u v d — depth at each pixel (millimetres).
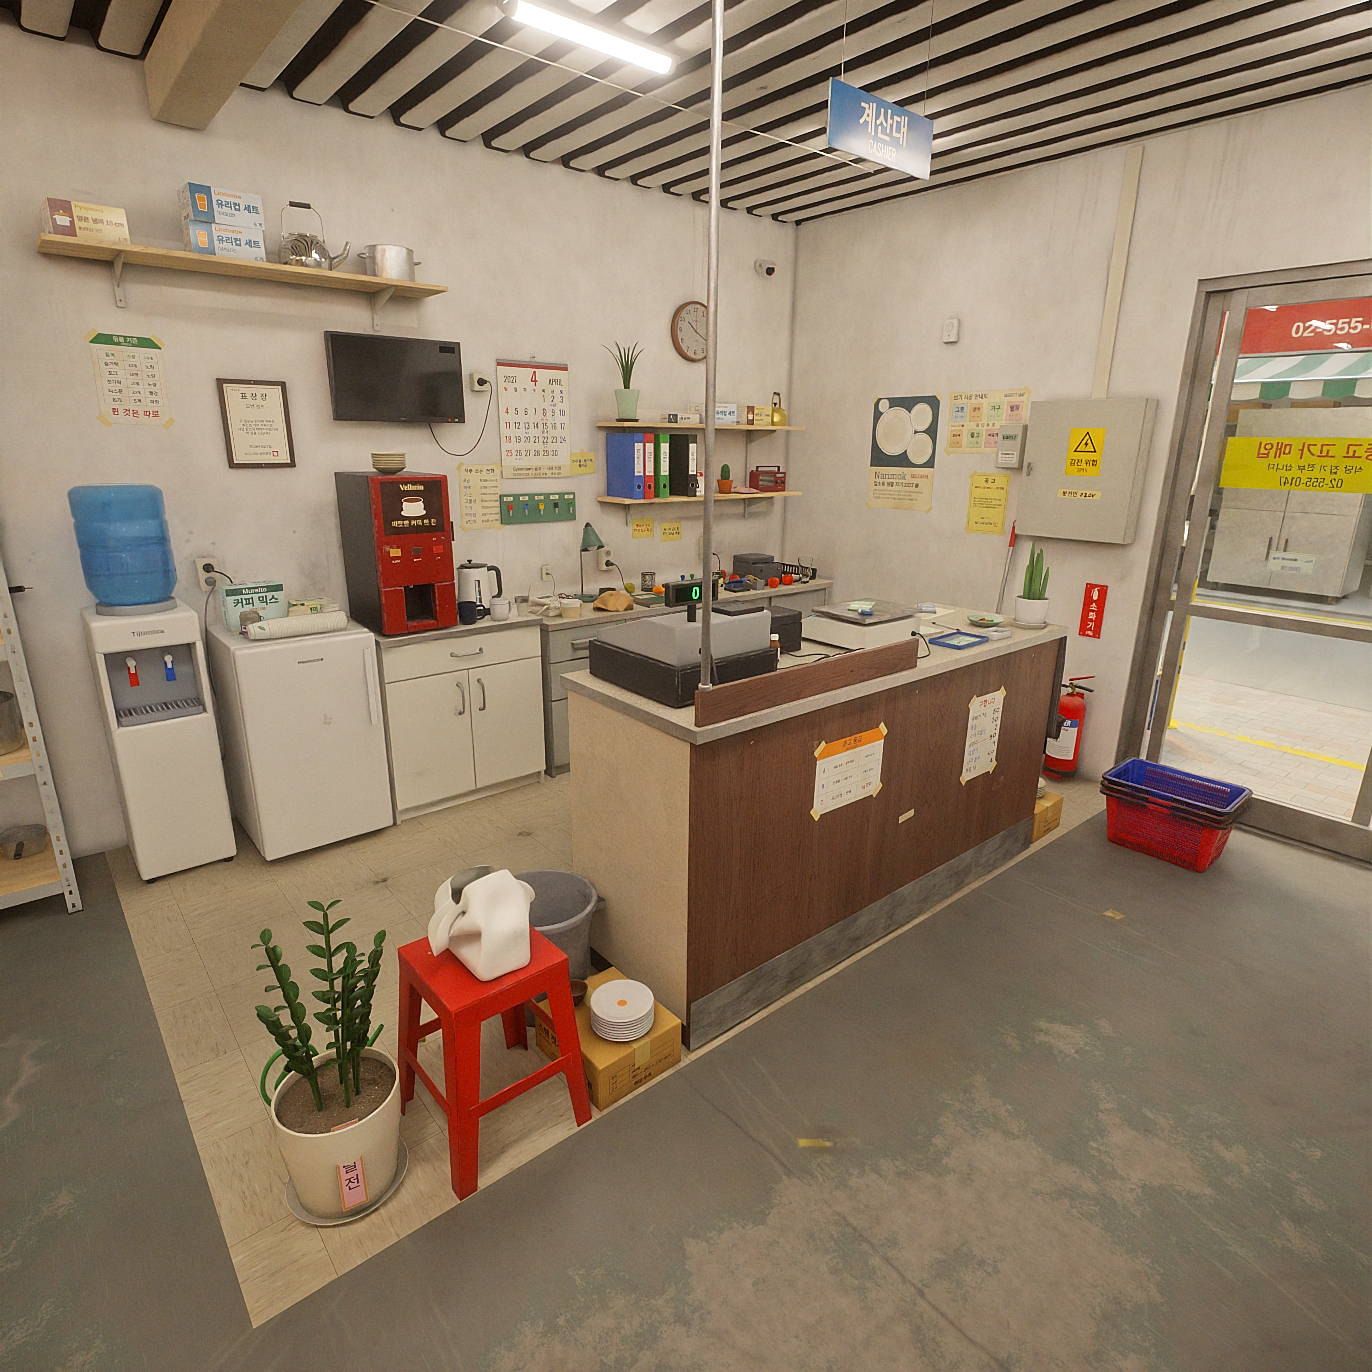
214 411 3064
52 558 2854
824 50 2579
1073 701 3797
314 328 3217
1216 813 2987
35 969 2463
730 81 2876
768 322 4719
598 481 4223
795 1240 1658
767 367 4793
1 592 2440
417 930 2680
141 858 2888
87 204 2524
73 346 2760
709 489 1746
